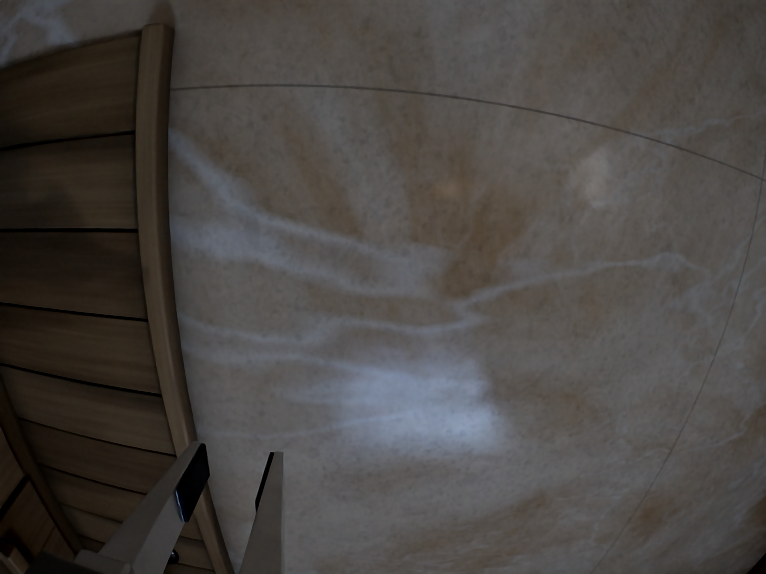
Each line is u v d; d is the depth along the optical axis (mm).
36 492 450
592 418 470
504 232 381
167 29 284
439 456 479
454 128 346
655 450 505
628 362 442
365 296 401
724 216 377
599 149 353
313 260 386
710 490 571
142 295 381
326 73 325
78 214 347
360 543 543
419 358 427
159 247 348
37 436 456
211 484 493
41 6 268
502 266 394
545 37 314
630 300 412
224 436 461
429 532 537
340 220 374
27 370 416
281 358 423
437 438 468
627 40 310
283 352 421
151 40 278
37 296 377
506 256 390
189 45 308
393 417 454
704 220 379
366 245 383
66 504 516
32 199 337
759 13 277
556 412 463
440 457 480
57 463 475
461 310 409
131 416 436
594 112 339
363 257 387
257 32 308
